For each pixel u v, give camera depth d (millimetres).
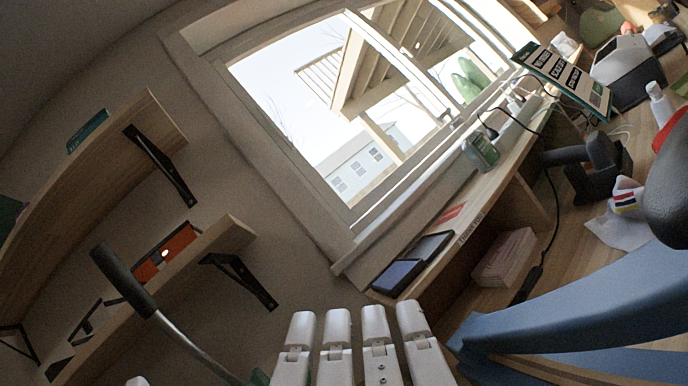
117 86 506
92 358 225
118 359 363
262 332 456
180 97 536
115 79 508
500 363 218
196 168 507
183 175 497
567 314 95
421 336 111
